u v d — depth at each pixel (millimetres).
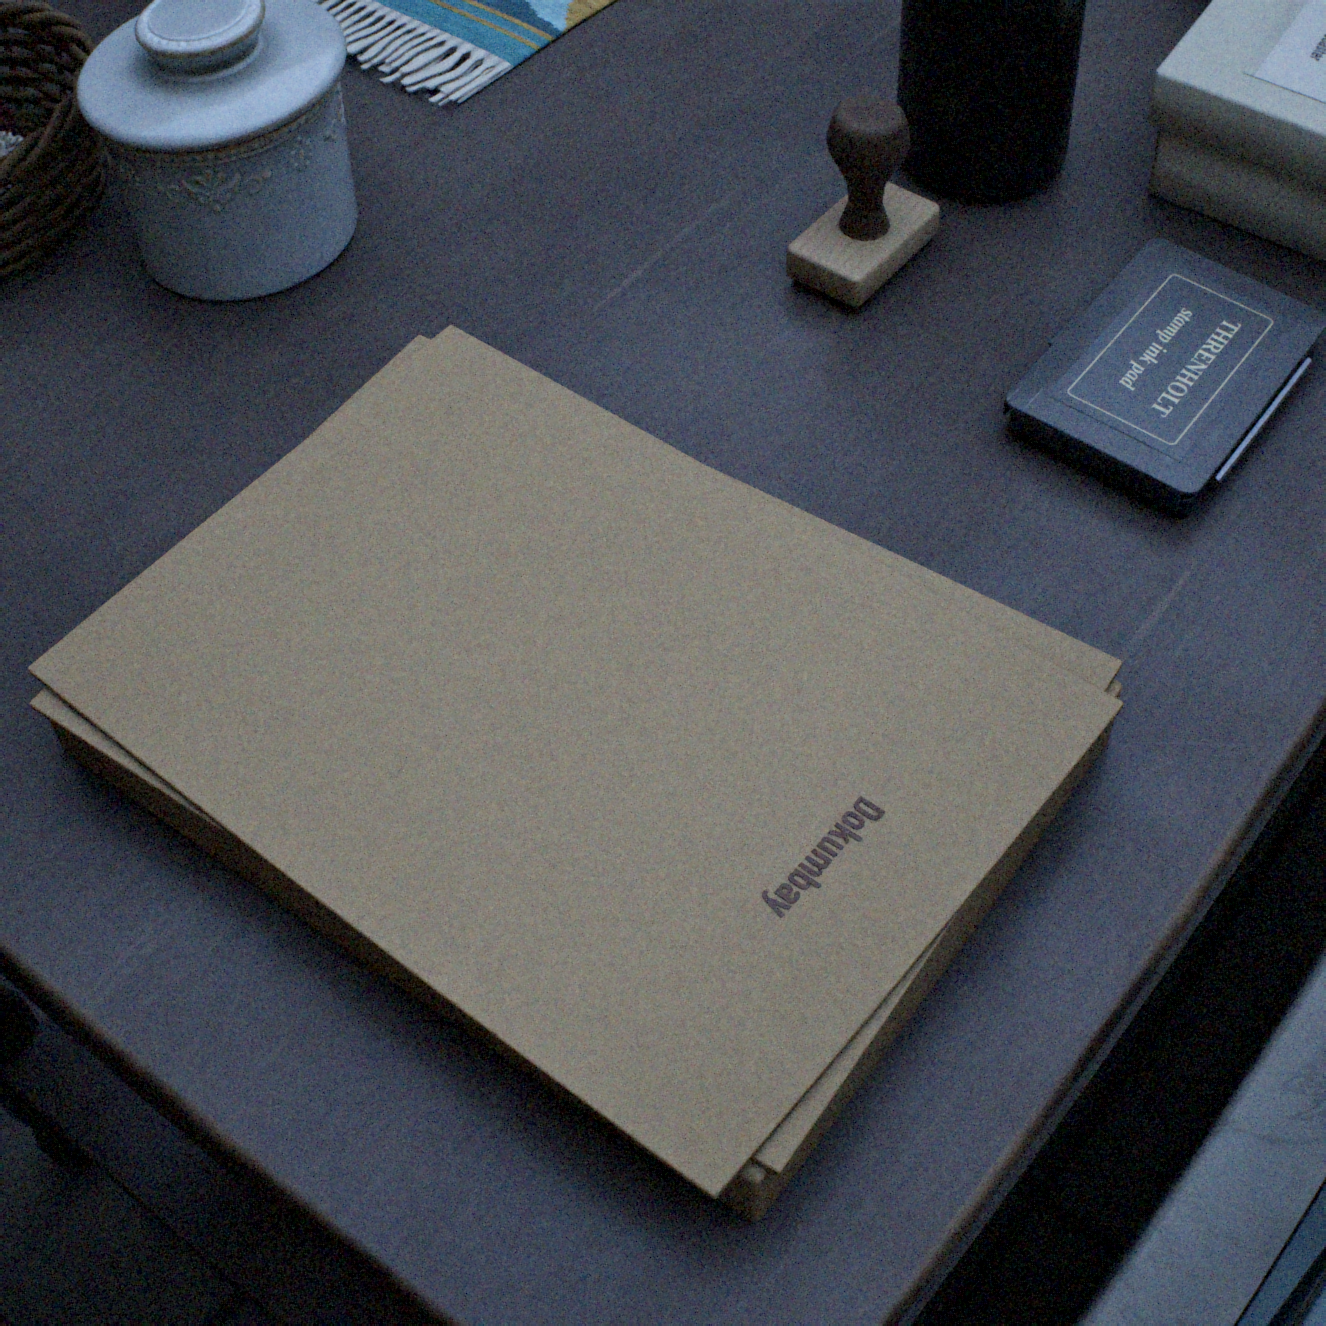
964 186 770
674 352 728
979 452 689
